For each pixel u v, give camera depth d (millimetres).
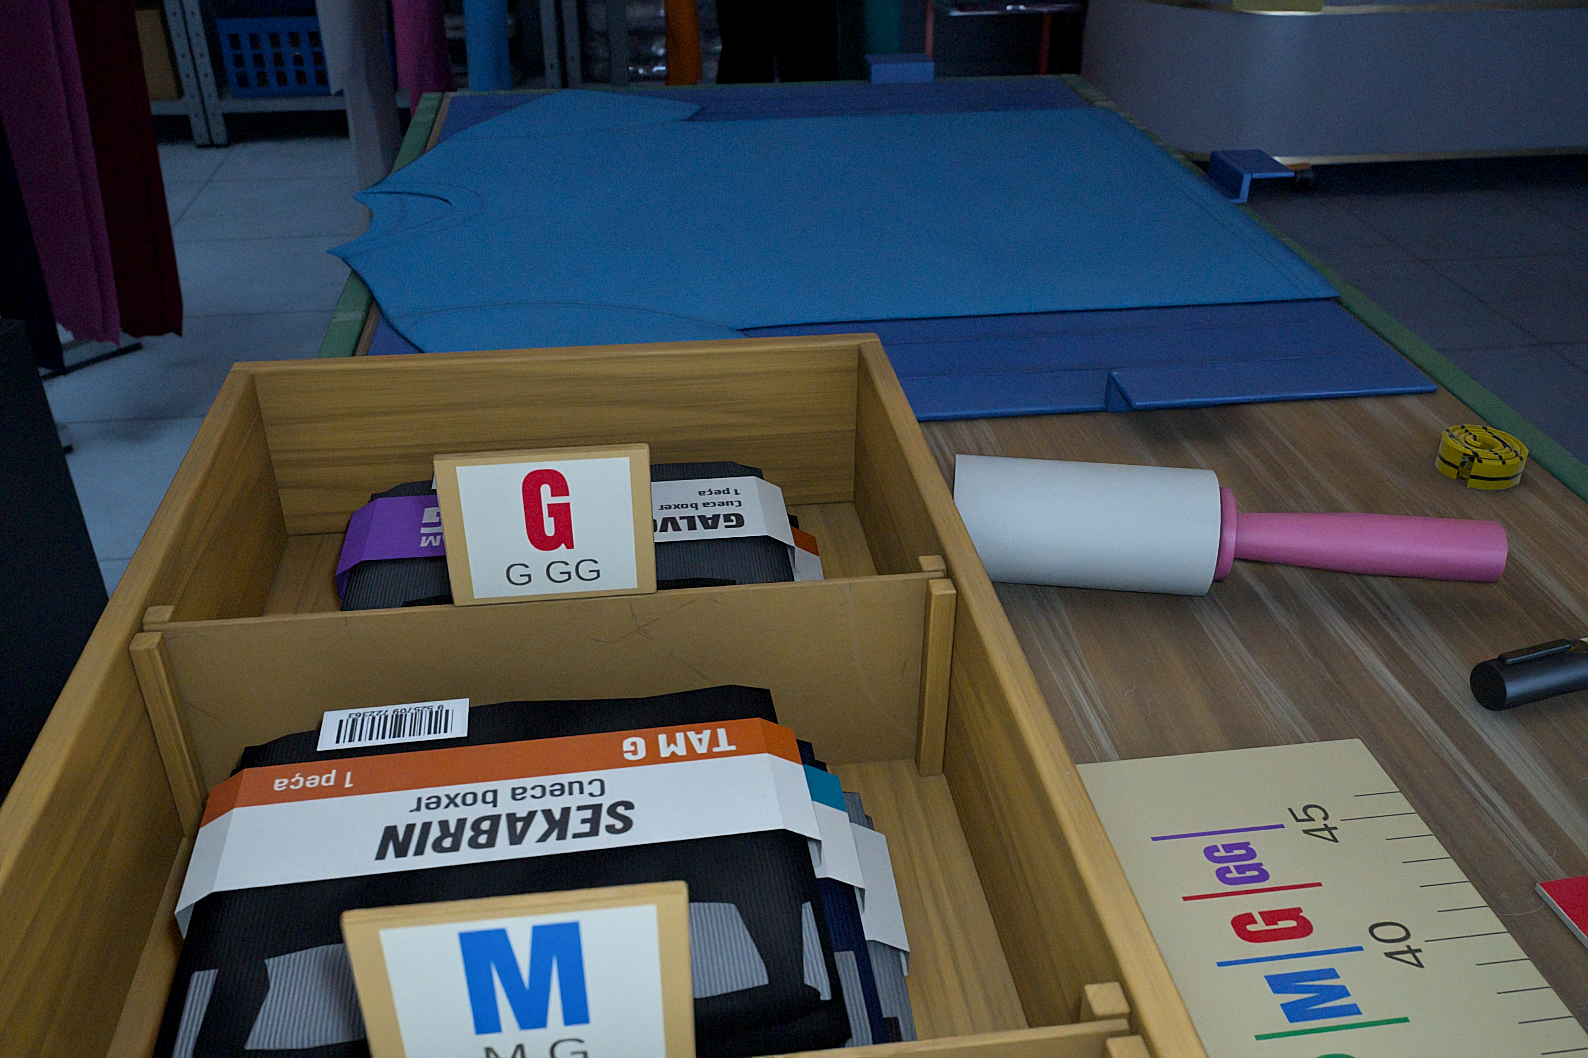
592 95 1215
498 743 381
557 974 251
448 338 761
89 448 2208
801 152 1068
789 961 317
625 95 1213
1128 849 424
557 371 557
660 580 481
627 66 2309
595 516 397
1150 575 539
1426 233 3102
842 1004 320
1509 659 488
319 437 559
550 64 3663
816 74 2165
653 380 564
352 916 238
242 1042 297
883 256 870
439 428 563
